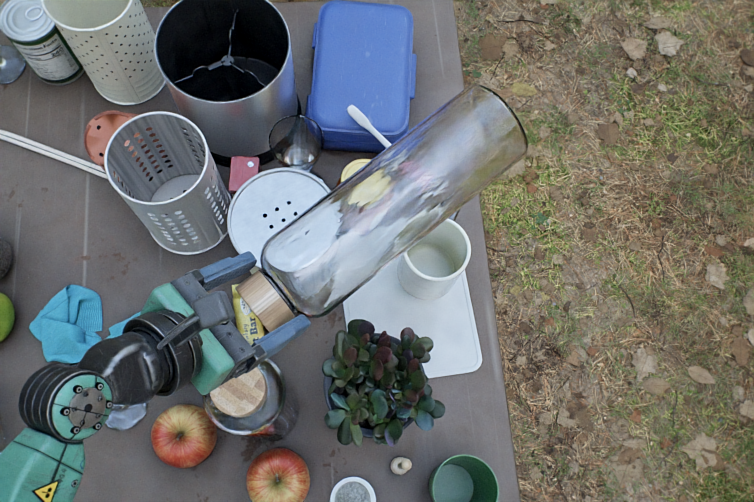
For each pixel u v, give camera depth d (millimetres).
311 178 781
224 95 928
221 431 868
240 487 849
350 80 937
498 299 1815
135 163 862
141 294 916
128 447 859
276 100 857
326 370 796
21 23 909
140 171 884
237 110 826
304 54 1032
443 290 875
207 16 893
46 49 924
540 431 1719
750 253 1875
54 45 928
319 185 781
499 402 890
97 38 847
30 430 408
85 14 942
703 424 1738
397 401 759
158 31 830
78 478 410
